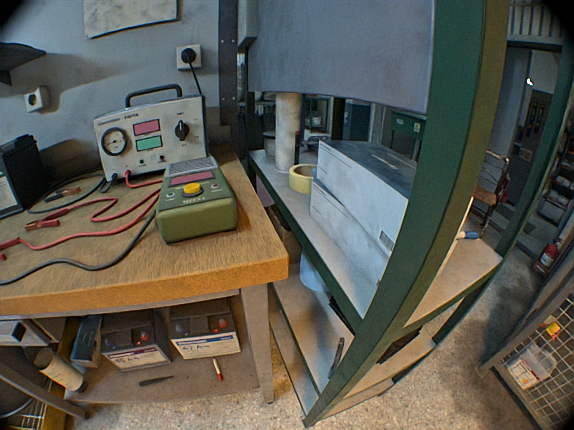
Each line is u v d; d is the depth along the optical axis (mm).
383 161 291
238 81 2073
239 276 259
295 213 442
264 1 356
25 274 188
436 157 122
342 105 801
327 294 702
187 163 372
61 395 514
